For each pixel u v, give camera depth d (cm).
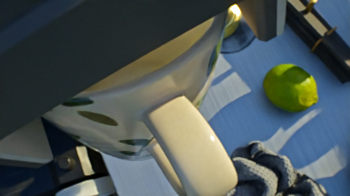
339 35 49.3
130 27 6.6
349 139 49.7
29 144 13.4
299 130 50.6
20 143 12.8
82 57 6.8
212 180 11.6
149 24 6.8
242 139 51.0
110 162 51.8
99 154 129.5
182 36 19.0
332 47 48.0
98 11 5.9
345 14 53.6
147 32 6.9
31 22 5.6
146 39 7.1
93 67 7.2
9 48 5.7
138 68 22.1
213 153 11.5
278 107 49.1
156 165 51.2
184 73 12.3
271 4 10.7
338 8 53.9
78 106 11.9
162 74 11.7
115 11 6.1
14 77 6.4
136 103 12.3
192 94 14.1
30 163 13.6
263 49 53.4
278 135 50.7
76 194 117.0
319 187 44.6
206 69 13.5
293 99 46.5
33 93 7.0
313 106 51.1
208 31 12.2
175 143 11.5
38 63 6.4
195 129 11.7
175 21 7.0
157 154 16.4
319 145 49.9
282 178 47.2
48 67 6.6
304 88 46.3
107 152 17.2
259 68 52.9
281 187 46.9
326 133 50.2
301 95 46.3
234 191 47.1
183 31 7.4
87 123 13.1
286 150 50.2
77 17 5.8
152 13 6.5
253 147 48.8
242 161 47.6
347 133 49.9
